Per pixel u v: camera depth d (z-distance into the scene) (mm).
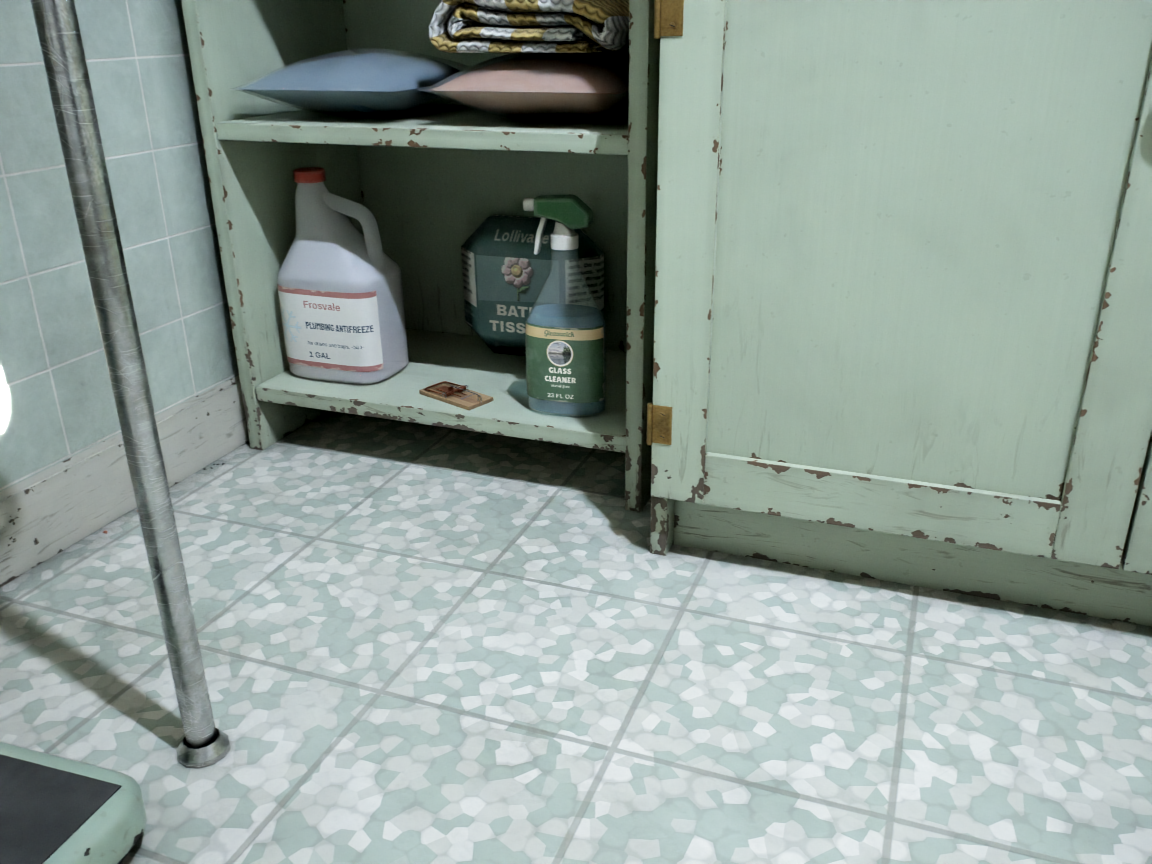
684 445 1056
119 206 1184
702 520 1140
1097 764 818
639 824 763
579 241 1398
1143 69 792
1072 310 878
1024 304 890
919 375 947
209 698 827
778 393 1005
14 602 1066
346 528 1212
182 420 1327
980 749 836
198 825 767
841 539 1087
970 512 972
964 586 1056
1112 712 878
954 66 839
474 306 1466
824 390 987
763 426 1024
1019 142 843
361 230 1600
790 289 961
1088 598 1012
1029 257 874
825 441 1006
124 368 697
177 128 1255
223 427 1407
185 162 1275
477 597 1064
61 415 1144
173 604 774
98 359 1184
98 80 1132
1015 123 839
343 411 1356
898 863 725
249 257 1352
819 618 1020
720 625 1010
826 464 1015
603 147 1087
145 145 1209
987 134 850
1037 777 805
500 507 1259
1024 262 877
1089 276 863
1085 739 846
